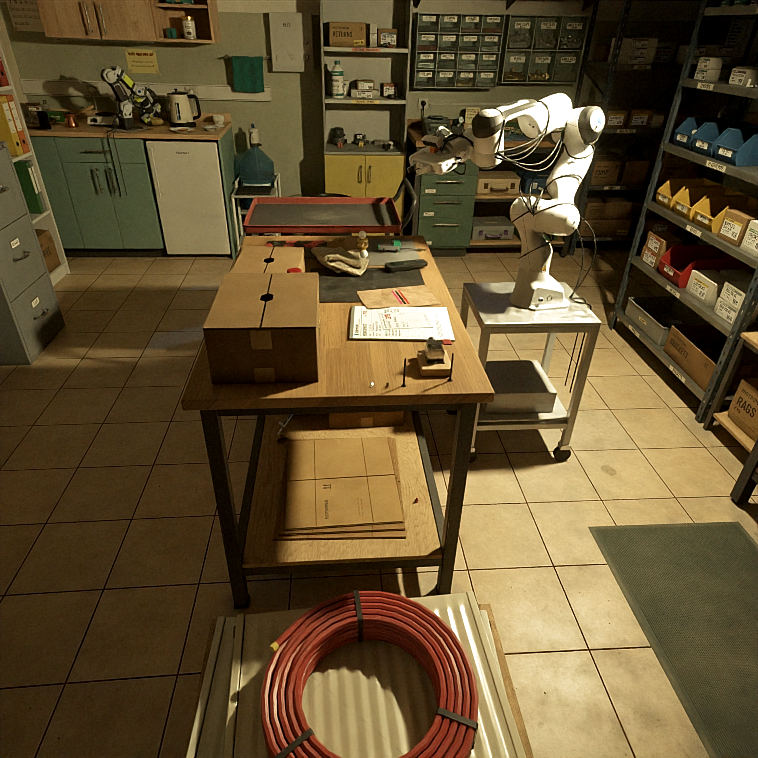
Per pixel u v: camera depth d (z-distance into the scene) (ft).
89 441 8.025
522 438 8.284
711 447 8.209
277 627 4.442
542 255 6.659
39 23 12.943
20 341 9.483
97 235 13.630
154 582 6.047
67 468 7.547
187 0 12.311
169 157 12.868
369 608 4.302
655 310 10.998
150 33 12.355
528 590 6.055
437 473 7.593
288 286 4.902
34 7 12.785
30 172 11.751
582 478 7.577
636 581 6.176
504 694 4.026
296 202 9.206
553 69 13.765
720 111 14.090
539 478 7.556
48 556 6.320
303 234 14.965
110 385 9.253
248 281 4.976
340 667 4.175
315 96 14.111
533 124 6.081
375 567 5.646
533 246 6.653
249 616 4.507
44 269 10.275
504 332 6.686
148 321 11.233
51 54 13.273
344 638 4.259
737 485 7.169
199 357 4.825
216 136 12.583
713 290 8.545
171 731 4.809
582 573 6.262
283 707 3.670
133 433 8.197
